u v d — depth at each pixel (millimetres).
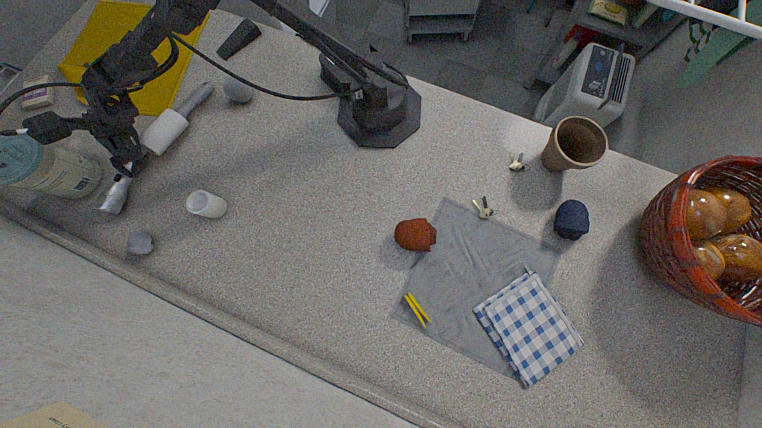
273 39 726
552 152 557
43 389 239
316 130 655
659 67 1155
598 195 617
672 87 1032
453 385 516
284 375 444
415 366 524
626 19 1249
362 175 626
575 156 611
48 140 457
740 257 486
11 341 273
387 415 460
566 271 573
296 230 591
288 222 596
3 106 423
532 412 505
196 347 413
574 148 613
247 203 606
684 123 910
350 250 581
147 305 470
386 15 1896
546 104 1474
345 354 529
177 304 512
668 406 508
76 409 234
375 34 1851
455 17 1749
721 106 798
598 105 1134
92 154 635
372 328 541
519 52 1821
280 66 703
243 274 566
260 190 615
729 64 825
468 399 510
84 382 266
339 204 607
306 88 686
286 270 569
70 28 734
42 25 1148
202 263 571
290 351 498
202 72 697
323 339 535
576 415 504
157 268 568
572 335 528
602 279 569
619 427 499
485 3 1932
